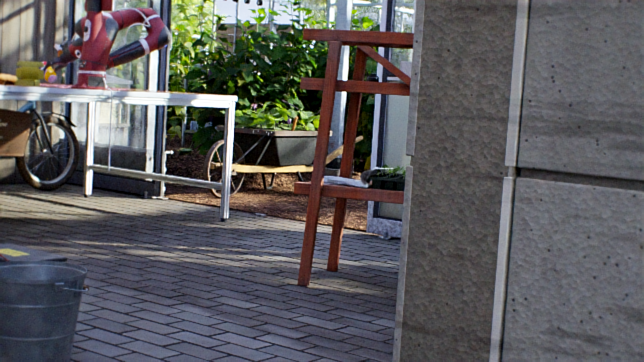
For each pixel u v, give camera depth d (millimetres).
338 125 8532
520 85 906
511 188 916
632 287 850
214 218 6118
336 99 8535
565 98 881
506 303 923
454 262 955
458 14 943
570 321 885
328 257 4586
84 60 5180
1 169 7172
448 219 957
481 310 939
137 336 3235
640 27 839
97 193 7020
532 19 898
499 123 921
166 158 9190
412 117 976
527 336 911
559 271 890
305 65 8212
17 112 6393
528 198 906
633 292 850
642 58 839
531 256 906
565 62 880
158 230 5504
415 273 982
